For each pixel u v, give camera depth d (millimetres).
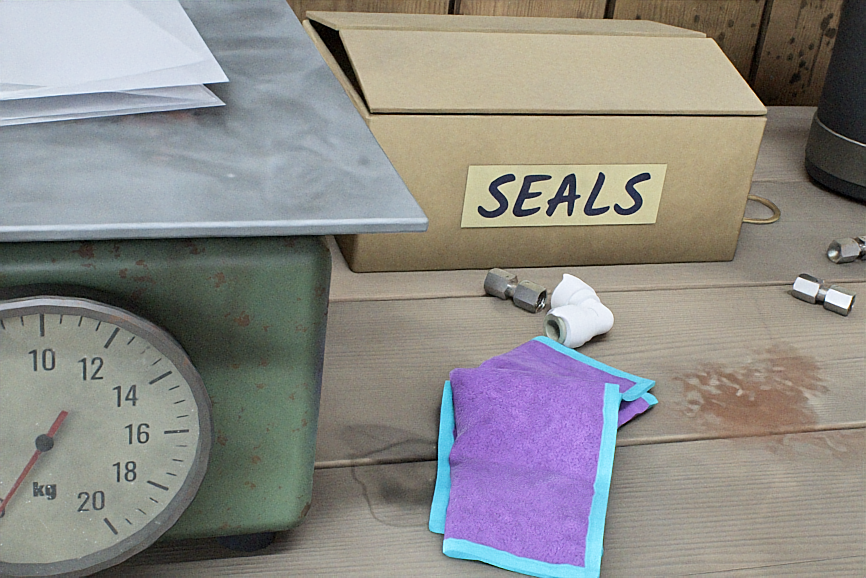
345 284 819
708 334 816
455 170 817
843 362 805
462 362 755
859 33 983
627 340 798
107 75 588
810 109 1207
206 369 530
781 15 1191
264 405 546
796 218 987
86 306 481
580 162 839
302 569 587
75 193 482
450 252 844
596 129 831
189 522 563
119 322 487
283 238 522
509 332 790
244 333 527
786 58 1214
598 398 673
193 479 528
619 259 882
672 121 843
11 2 660
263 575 581
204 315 519
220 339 526
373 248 827
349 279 825
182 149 527
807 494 680
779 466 699
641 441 708
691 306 846
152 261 504
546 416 669
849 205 1021
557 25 926
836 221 991
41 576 530
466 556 604
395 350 758
